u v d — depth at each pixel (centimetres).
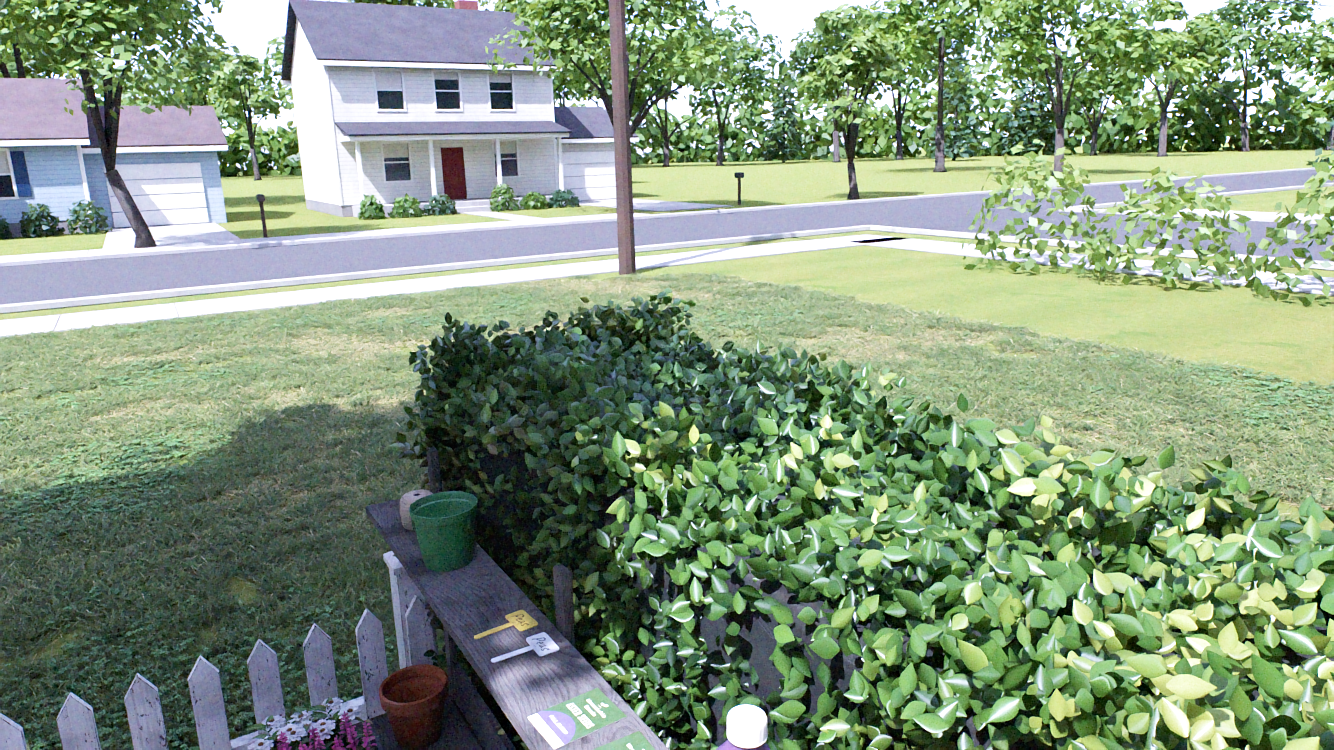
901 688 81.3
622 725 119.6
